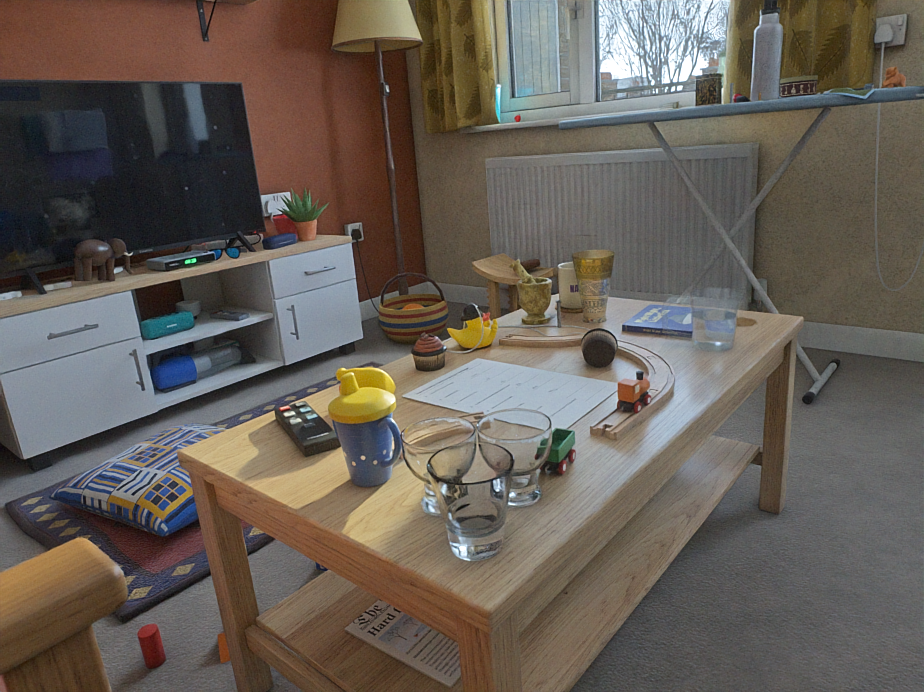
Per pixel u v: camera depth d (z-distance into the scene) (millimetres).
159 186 2223
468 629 605
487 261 2887
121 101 2096
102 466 1649
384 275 3385
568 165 2756
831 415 1850
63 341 1886
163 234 2255
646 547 1099
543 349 1244
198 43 2491
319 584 1074
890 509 1395
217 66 2560
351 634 955
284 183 2859
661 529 1145
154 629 1118
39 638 326
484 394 1042
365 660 906
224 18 2556
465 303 3475
